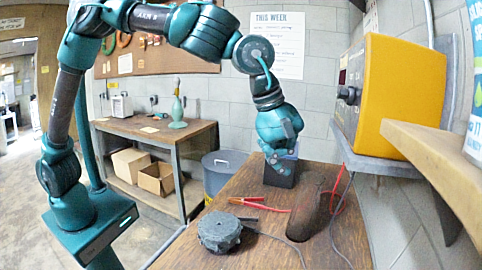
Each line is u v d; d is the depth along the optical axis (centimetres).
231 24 27.5
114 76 201.4
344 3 101.3
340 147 35.1
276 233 50.4
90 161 55.8
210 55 28.5
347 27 106.4
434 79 18.7
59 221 34.7
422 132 13.4
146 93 188.6
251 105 149.4
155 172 181.8
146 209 161.1
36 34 151.4
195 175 190.9
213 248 39.8
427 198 21.8
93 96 237.1
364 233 45.9
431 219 18.6
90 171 56.3
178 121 139.8
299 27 119.3
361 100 26.3
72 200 38.4
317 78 125.4
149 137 120.4
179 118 138.8
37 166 30.9
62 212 34.5
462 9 8.7
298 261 39.8
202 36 26.9
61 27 195.4
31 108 333.5
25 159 193.6
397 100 22.8
